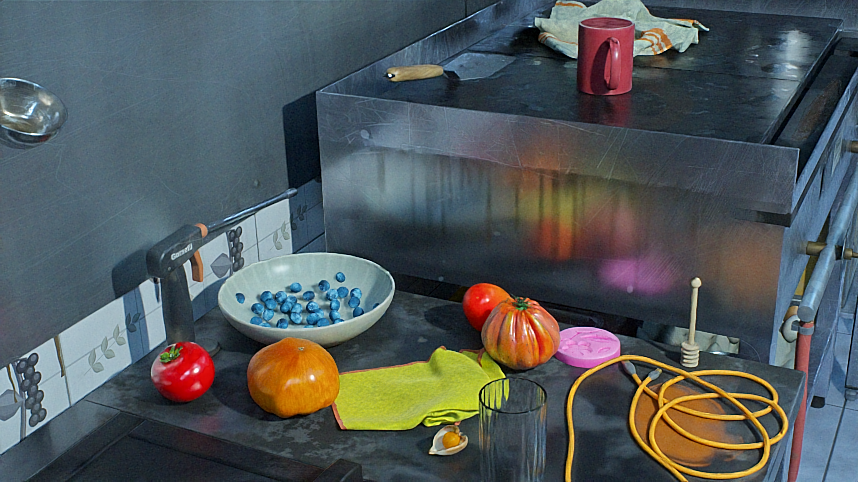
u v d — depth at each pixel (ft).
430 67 5.266
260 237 5.180
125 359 4.440
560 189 4.550
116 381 4.256
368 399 4.081
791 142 4.906
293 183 5.349
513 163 4.603
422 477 3.643
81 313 4.152
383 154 4.873
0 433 3.893
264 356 4.002
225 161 4.822
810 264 7.462
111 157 4.166
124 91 4.174
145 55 4.248
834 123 5.018
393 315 4.703
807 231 4.867
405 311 4.735
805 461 7.004
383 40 5.936
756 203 4.202
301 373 3.904
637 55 5.986
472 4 6.891
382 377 4.223
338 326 4.265
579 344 4.375
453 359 4.247
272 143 5.131
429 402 3.958
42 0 3.739
